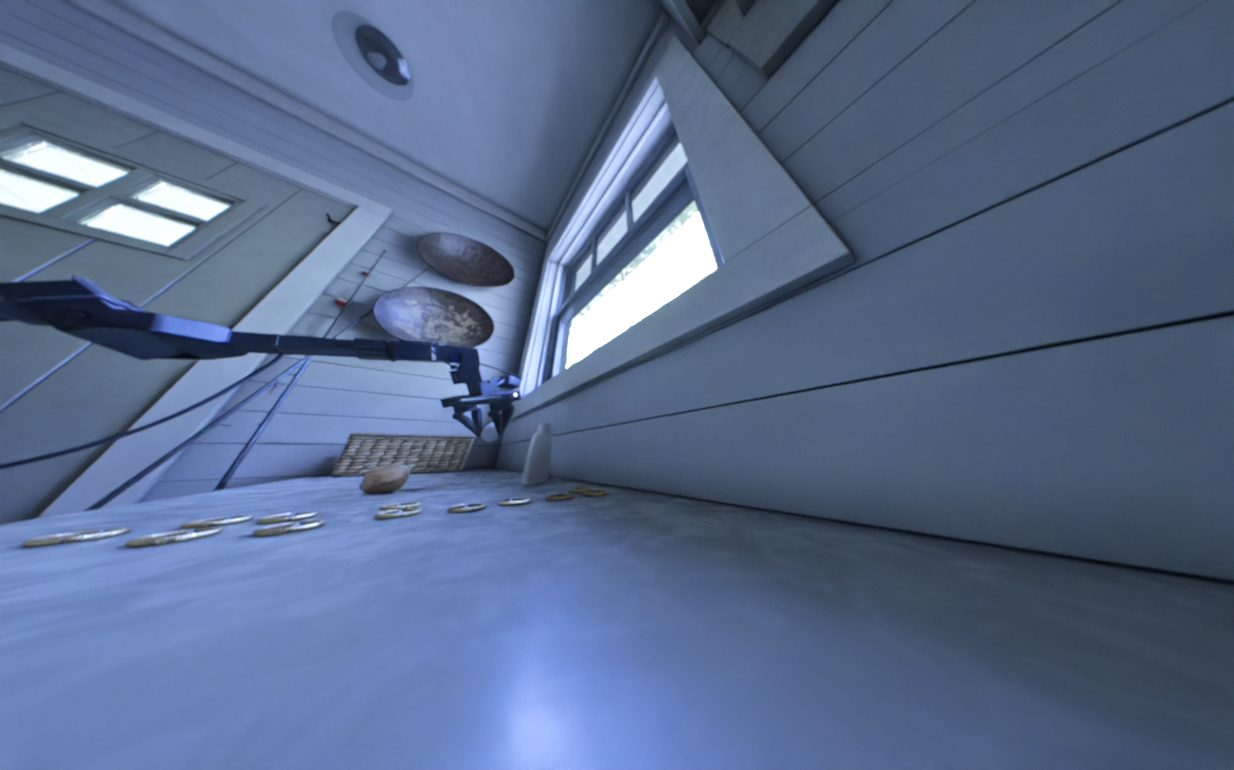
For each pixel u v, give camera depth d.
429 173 1.409
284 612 0.074
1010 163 0.145
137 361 0.633
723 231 0.299
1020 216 0.136
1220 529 0.084
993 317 0.134
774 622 0.066
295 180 0.999
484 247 1.318
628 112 0.970
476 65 1.047
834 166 0.230
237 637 0.064
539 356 1.105
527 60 1.036
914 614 0.068
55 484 0.519
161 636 0.065
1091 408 0.106
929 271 0.159
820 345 0.196
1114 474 0.099
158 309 0.685
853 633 0.061
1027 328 0.124
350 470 0.632
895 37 0.220
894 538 0.127
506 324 1.320
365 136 1.264
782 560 0.103
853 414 0.168
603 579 0.090
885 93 0.213
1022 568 0.093
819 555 0.108
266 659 0.057
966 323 0.140
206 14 0.916
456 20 0.938
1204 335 0.094
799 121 0.279
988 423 0.125
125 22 0.884
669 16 0.897
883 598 0.076
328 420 0.788
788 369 0.210
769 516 0.174
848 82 0.244
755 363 0.236
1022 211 0.136
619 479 0.347
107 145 0.754
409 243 1.188
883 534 0.133
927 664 0.052
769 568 0.096
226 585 0.091
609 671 0.052
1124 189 0.115
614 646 0.059
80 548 0.133
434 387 1.000
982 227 0.146
